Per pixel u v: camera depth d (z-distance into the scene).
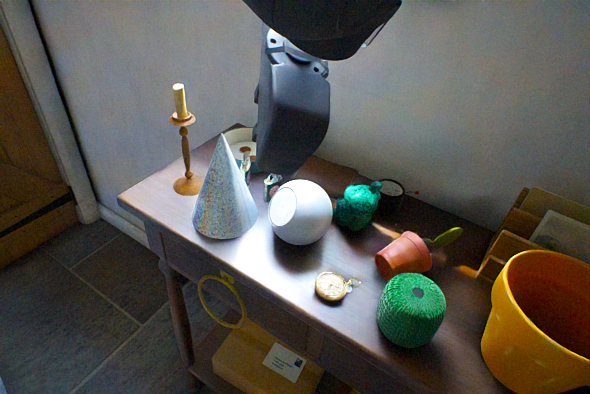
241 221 0.586
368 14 0.199
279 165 0.335
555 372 0.359
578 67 0.500
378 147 0.733
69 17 1.073
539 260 0.443
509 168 0.616
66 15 1.077
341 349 0.543
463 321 0.505
